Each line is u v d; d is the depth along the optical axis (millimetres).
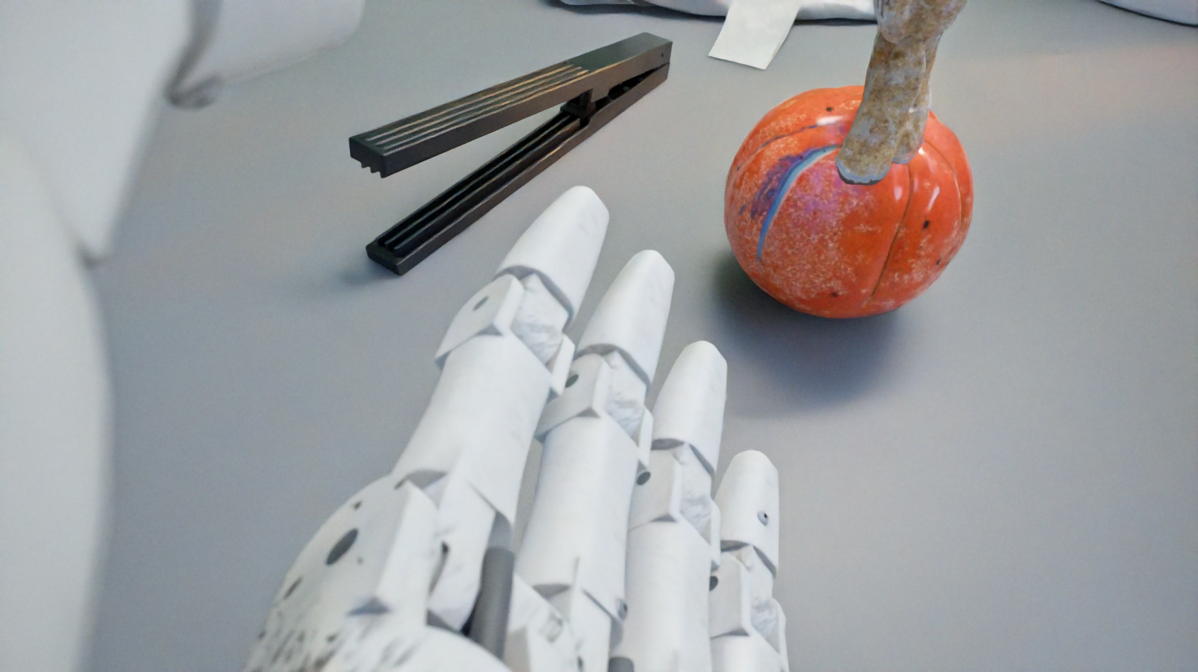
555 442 103
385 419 310
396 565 57
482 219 403
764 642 111
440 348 99
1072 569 272
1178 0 585
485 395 84
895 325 356
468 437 78
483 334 93
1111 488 296
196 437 302
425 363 332
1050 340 352
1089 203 427
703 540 111
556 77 419
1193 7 583
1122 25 592
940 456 305
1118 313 366
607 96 483
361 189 418
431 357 334
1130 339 354
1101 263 391
